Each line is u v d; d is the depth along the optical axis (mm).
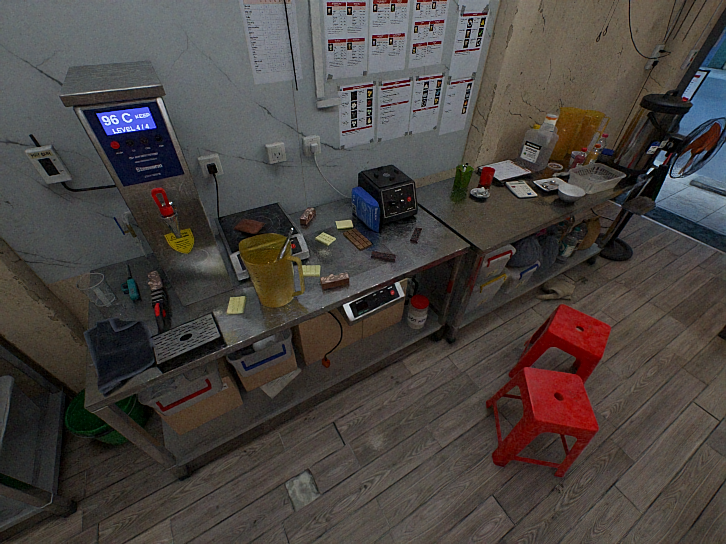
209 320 1171
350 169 1824
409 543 1365
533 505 1469
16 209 1176
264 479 1530
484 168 2029
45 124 1083
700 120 5553
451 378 1927
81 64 1043
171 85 1192
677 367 2004
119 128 836
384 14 1422
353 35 1409
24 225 1216
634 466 1593
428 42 1606
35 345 1393
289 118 1482
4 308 1246
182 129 1293
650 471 1578
